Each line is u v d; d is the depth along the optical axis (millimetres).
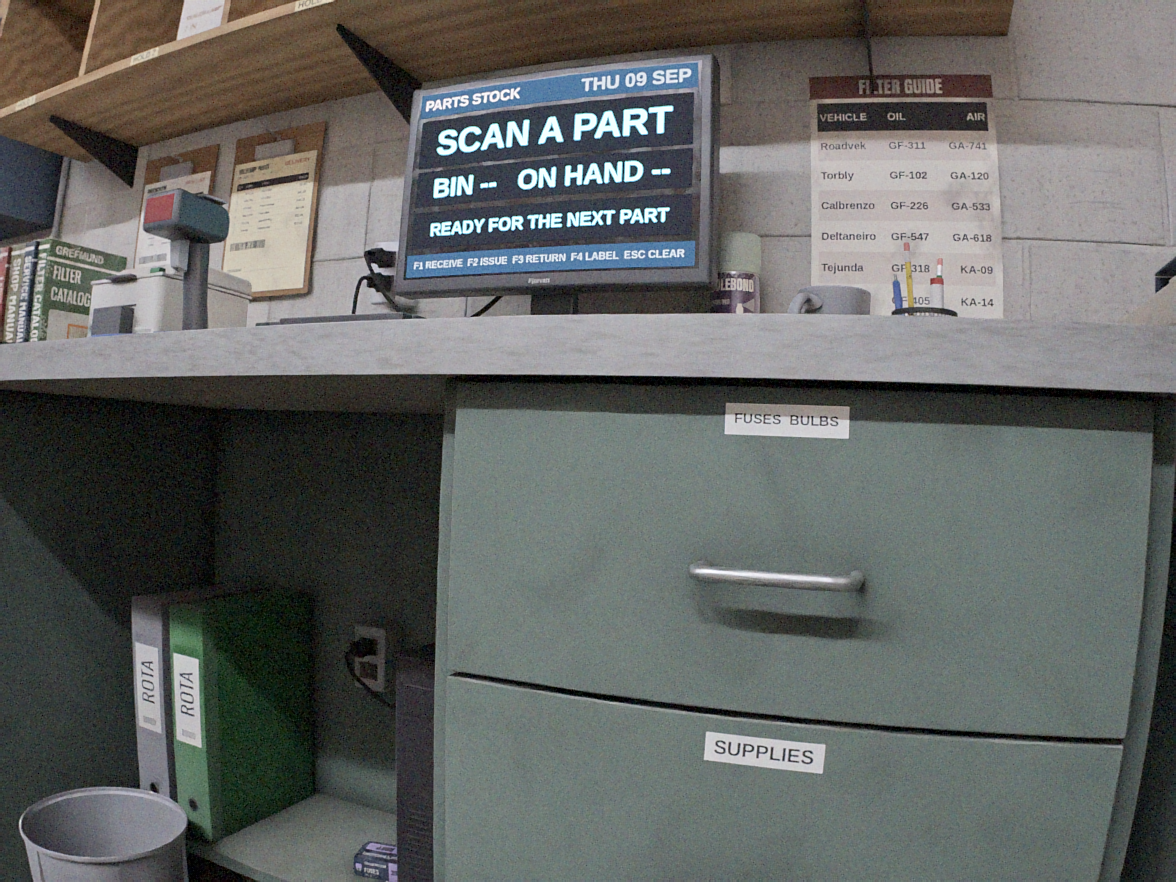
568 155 1035
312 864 1106
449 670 642
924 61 1065
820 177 1114
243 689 1204
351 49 1161
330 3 1062
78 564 1172
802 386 577
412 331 609
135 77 1258
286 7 1086
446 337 599
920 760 499
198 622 1127
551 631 591
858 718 515
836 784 517
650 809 562
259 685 1238
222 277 1177
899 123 1075
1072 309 995
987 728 485
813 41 1122
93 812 1066
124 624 1260
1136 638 453
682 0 1043
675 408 563
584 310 1237
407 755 989
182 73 1260
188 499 1400
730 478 549
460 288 1085
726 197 1165
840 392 525
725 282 1052
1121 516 459
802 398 534
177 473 1373
